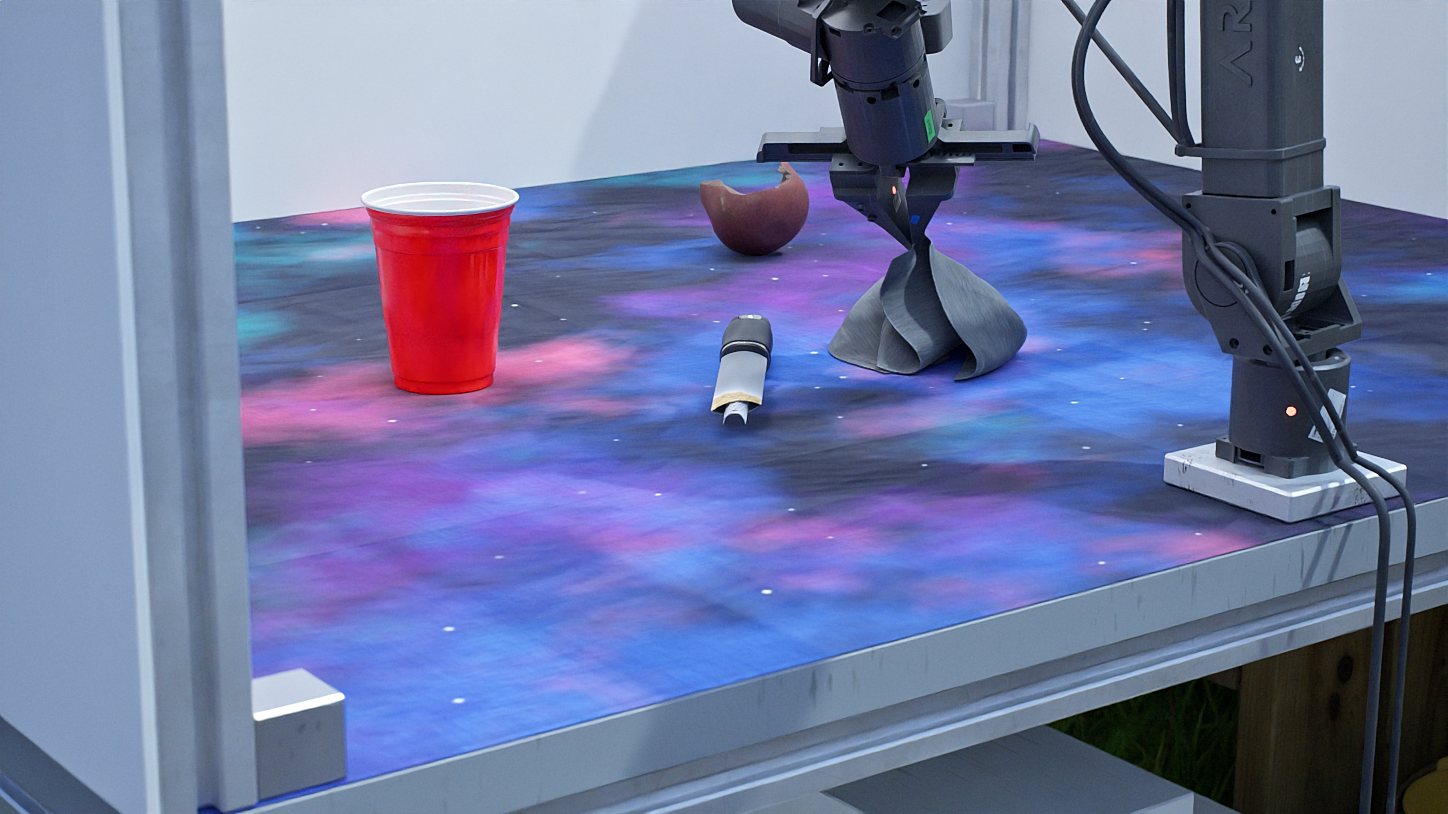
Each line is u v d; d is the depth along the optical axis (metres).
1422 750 2.735
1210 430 1.527
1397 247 2.034
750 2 1.569
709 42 2.334
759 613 1.220
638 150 2.314
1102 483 1.424
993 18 2.485
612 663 1.156
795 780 1.183
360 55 2.131
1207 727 2.984
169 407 0.948
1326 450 1.382
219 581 0.975
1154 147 2.396
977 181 2.296
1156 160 2.396
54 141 0.952
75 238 0.950
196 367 0.956
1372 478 1.386
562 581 1.262
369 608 1.223
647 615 1.216
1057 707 1.276
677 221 2.115
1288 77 1.348
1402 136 2.166
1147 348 1.717
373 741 1.069
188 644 0.975
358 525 1.344
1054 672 1.269
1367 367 1.672
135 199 0.923
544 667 1.151
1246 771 2.616
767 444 1.493
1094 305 1.836
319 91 2.116
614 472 1.438
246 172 2.093
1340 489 1.372
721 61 2.347
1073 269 1.949
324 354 1.687
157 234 0.931
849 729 1.196
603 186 2.261
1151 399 1.593
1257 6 1.340
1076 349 1.713
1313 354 1.380
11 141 0.986
